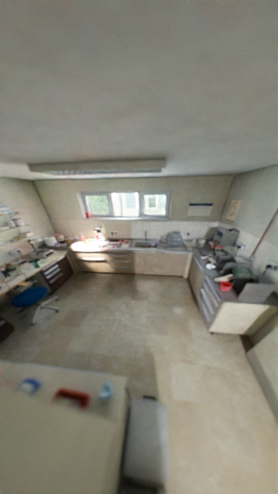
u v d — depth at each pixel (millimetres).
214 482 838
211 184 2273
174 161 1216
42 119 515
